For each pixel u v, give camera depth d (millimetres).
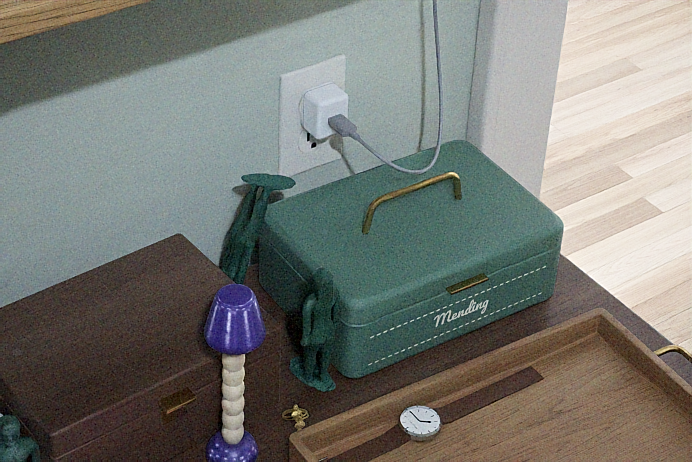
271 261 1348
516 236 1325
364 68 1406
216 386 1208
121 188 1311
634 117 3204
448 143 1433
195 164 1346
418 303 1285
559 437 1247
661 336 1359
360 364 1286
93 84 1233
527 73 1521
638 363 1308
